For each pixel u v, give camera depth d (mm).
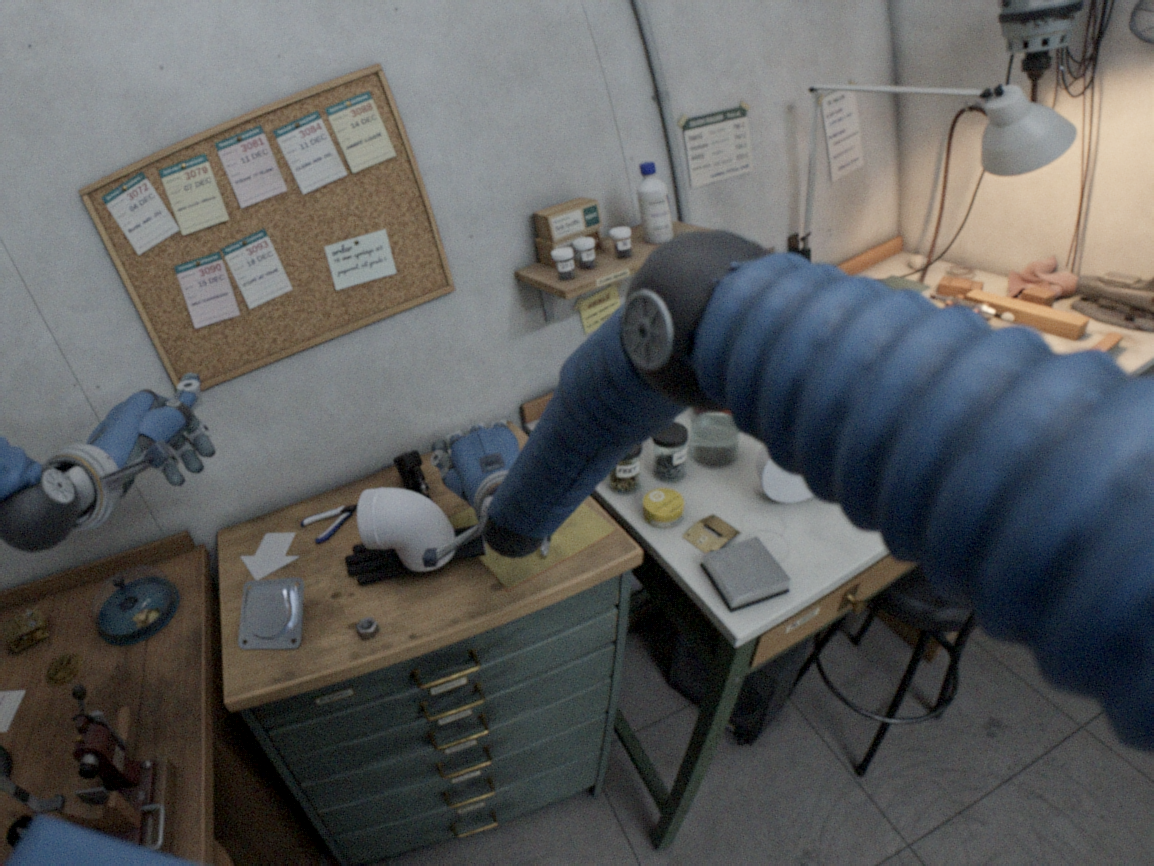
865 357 128
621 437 351
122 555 1304
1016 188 473
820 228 853
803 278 166
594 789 1061
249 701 845
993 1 375
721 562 592
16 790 643
